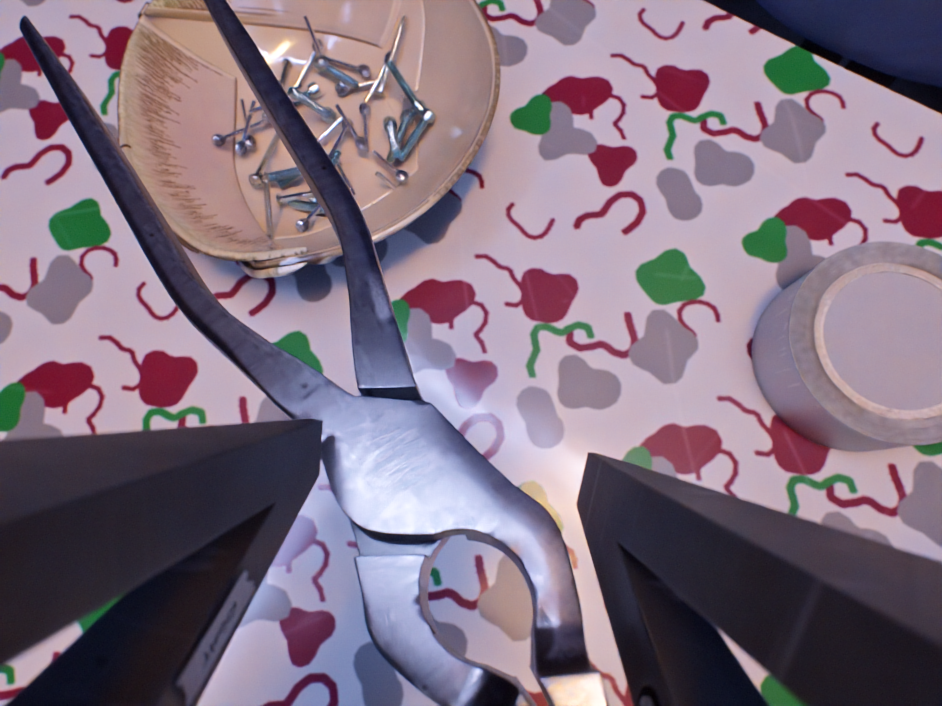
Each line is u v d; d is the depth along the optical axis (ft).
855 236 1.307
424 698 1.139
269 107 0.434
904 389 1.072
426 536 0.311
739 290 1.290
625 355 1.268
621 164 1.363
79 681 0.195
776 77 1.397
